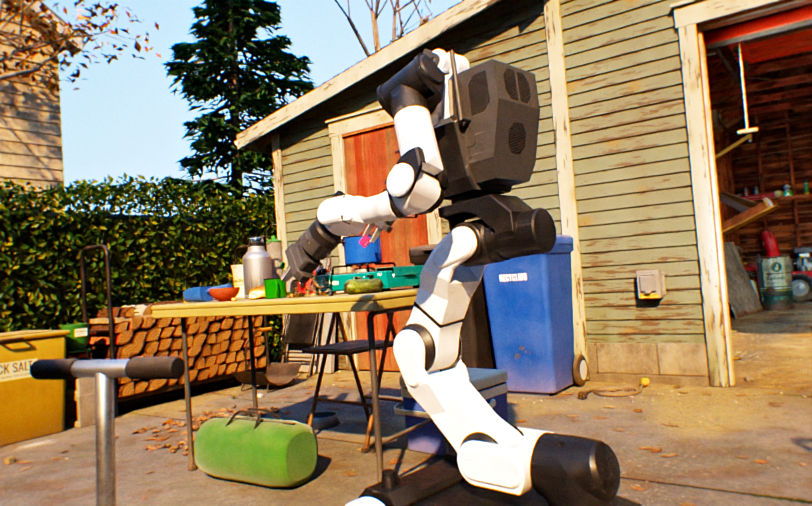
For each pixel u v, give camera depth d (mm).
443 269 1658
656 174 3807
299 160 5594
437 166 1423
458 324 1769
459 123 1571
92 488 2529
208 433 2491
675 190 3752
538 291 3650
